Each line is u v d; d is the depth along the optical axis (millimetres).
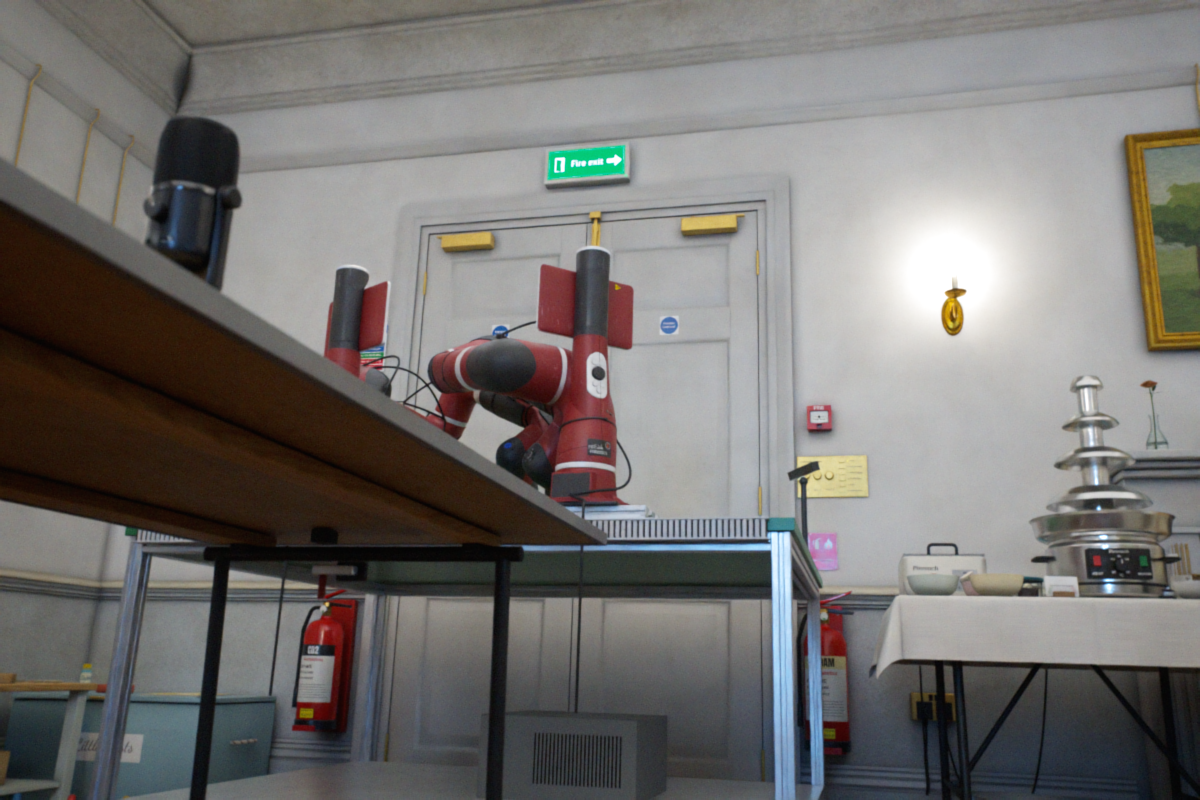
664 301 3918
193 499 1354
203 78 4615
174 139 811
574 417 2206
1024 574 3365
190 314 632
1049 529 2714
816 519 3561
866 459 3572
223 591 1652
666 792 2688
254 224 4430
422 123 4376
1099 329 3521
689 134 4075
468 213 4184
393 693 3736
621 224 4039
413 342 4101
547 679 3624
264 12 4264
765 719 3421
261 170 4492
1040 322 3571
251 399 837
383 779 2812
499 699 1508
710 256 3923
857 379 3661
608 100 4201
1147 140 3624
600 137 4149
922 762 3283
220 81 4605
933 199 3777
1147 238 3537
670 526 2012
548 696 3607
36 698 3549
